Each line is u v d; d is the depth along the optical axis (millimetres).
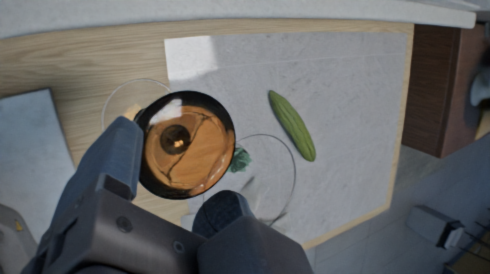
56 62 341
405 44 666
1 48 302
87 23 220
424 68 859
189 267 74
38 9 197
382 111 696
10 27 190
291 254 79
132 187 88
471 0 389
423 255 3210
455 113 833
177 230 81
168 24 398
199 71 442
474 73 830
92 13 219
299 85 545
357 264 2399
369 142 707
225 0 271
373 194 792
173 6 250
